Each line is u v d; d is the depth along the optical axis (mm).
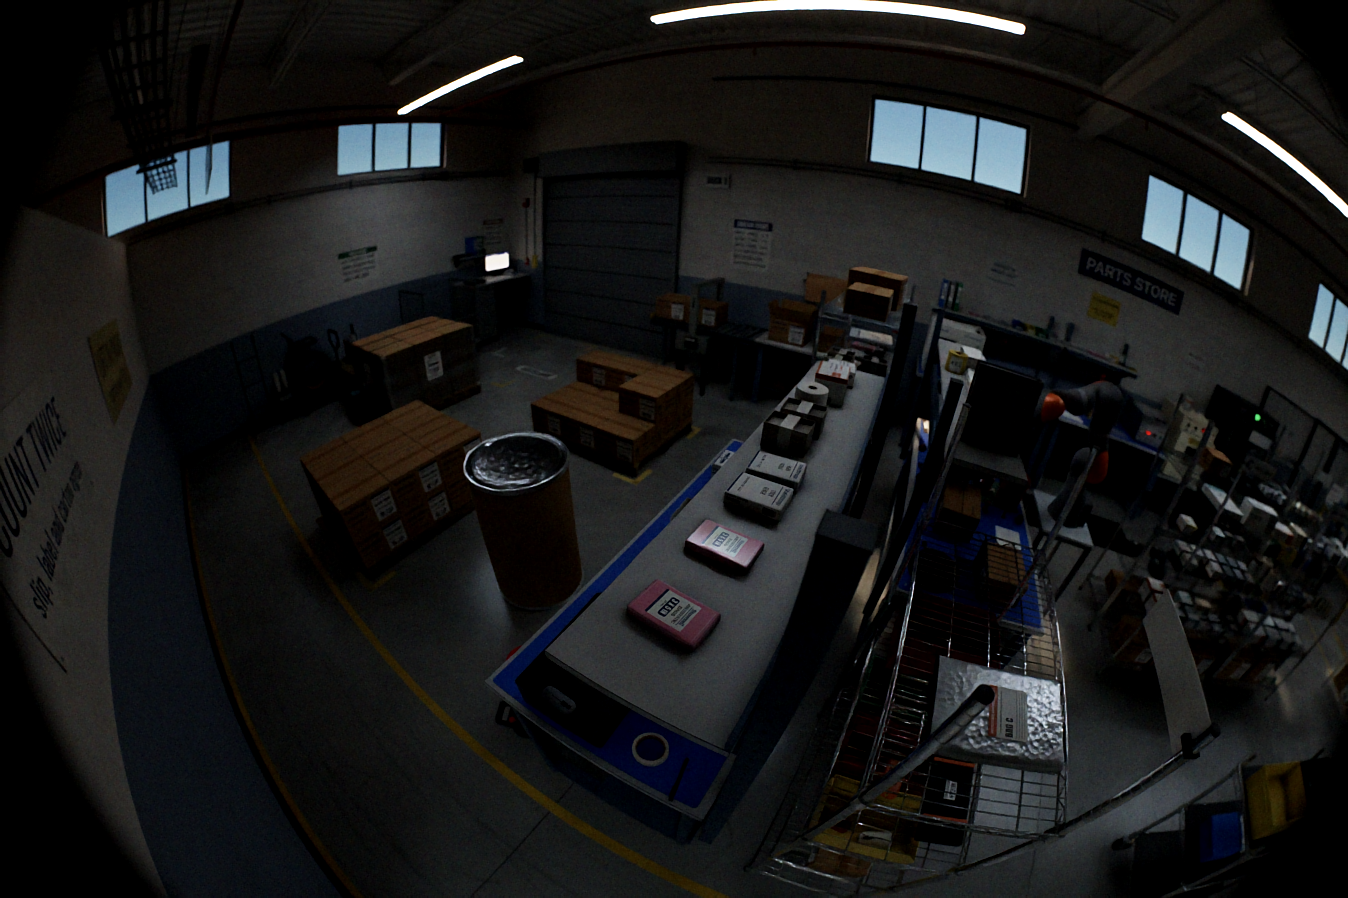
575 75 5028
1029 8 1752
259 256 3194
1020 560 1529
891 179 3964
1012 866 931
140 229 1570
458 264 5993
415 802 1194
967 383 1894
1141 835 653
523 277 7025
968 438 1397
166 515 1556
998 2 1912
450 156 5179
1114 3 1072
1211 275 2375
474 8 2786
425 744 1477
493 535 2118
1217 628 1243
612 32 4054
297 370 3938
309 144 3199
